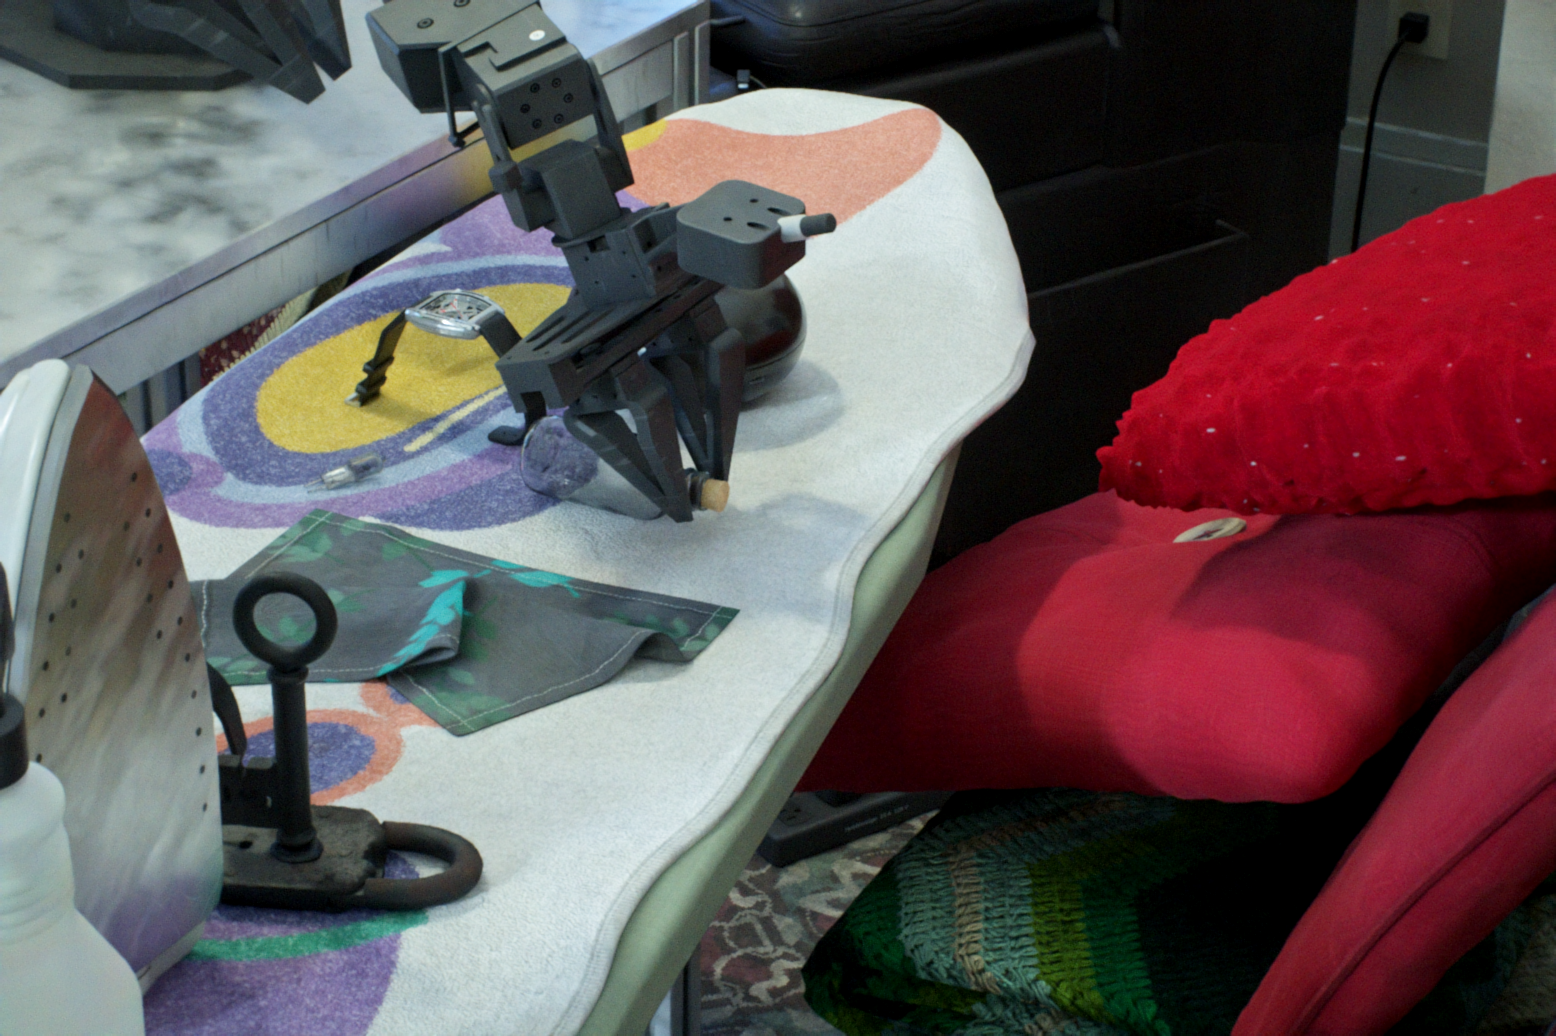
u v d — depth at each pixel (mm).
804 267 2012
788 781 1575
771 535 1731
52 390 1247
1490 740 1548
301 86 1389
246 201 1979
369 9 2251
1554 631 1594
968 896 1902
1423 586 1756
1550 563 1816
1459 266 1726
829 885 3074
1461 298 1681
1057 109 3210
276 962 1413
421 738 1563
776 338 1820
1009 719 1807
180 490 1754
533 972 1408
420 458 1798
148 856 1349
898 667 1880
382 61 1723
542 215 1675
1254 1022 1670
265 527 1731
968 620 1878
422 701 1588
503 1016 1383
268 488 1766
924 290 1985
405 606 1648
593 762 1548
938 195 2100
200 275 1915
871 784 1907
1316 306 1740
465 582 1643
